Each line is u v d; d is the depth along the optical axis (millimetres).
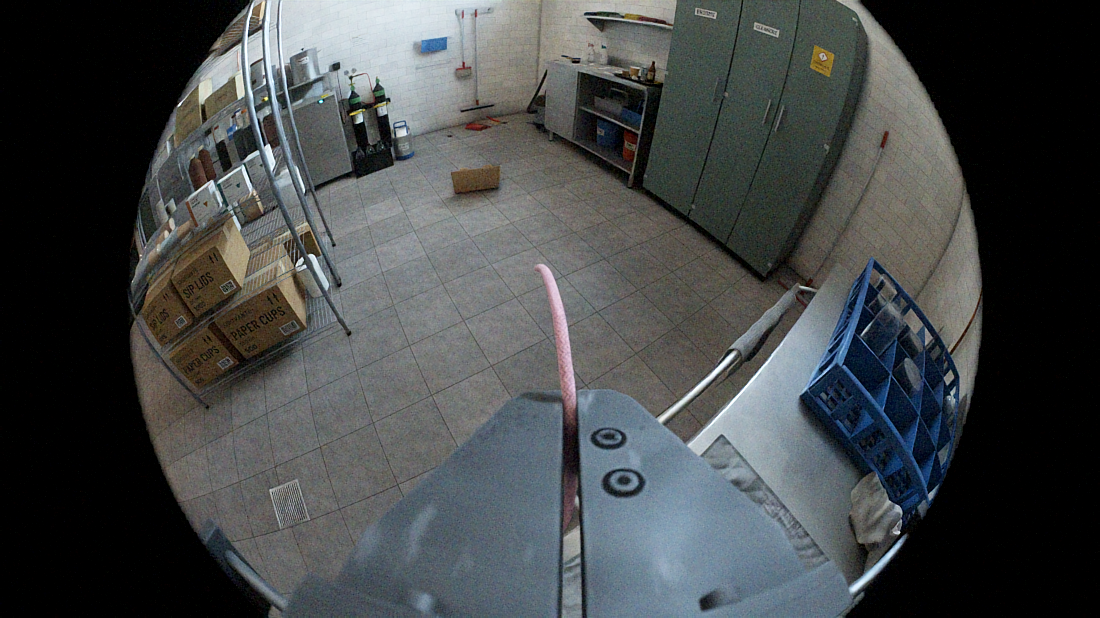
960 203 541
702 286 1860
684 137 1926
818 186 1421
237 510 721
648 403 1351
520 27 3014
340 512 905
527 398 90
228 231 902
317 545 777
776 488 310
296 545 741
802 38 894
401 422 1215
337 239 2000
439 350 1471
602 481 56
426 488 53
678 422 1289
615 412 80
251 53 1349
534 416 80
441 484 55
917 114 647
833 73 872
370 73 2496
